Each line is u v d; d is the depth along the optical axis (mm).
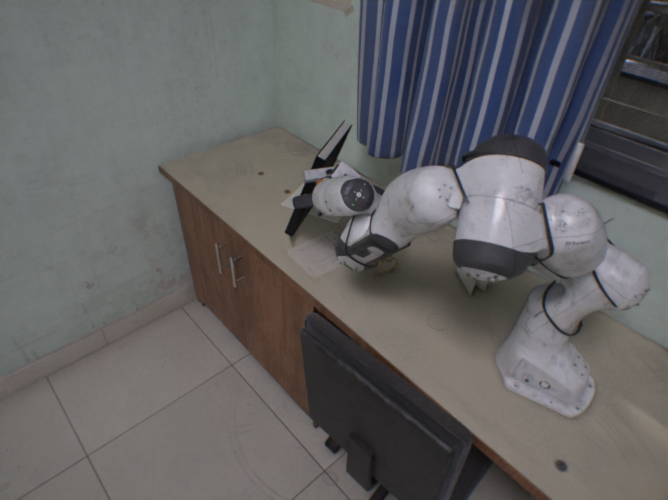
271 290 1511
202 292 2088
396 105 1322
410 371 1093
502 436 977
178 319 2170
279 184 1698
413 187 703
